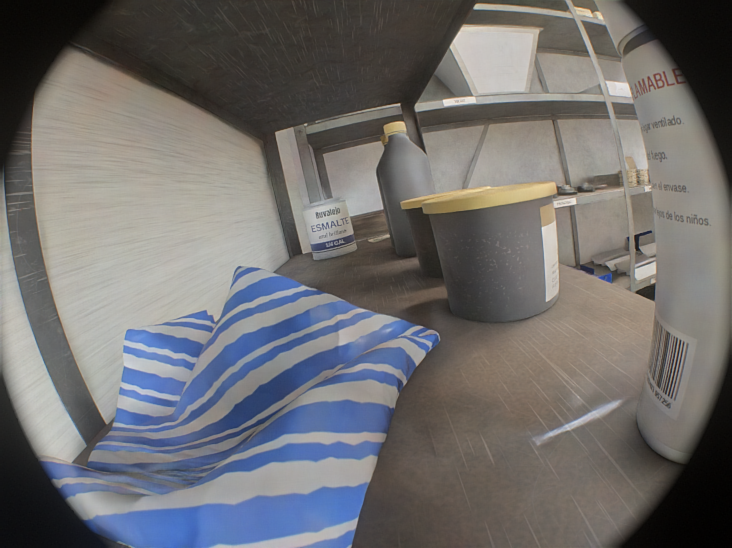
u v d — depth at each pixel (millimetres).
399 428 155
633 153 1370
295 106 733
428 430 148
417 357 188
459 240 242
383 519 99
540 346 192
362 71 598
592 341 174
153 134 359
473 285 246
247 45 376
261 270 233
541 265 228
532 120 1339
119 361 244
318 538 71
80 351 196
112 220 270
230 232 598
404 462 130
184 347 225
